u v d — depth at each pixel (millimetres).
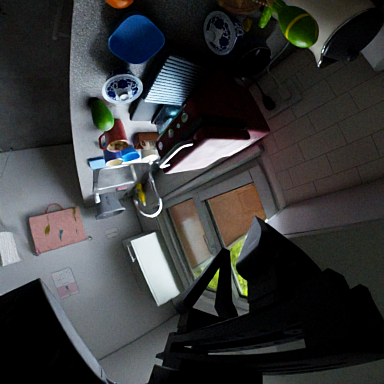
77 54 238
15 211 1177
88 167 771
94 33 215
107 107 406
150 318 1655
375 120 306
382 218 171
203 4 228
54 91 980
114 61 298
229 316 115
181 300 115
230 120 328
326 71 367
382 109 285
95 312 1344
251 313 57
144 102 451
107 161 606
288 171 551
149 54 287
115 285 1585
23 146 1320
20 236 1148
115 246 1744
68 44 707
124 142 561
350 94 338
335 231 218
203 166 465
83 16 176
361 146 351
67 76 925
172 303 1887
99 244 1642
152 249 1441
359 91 317
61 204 1510
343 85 345
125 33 239
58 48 695
